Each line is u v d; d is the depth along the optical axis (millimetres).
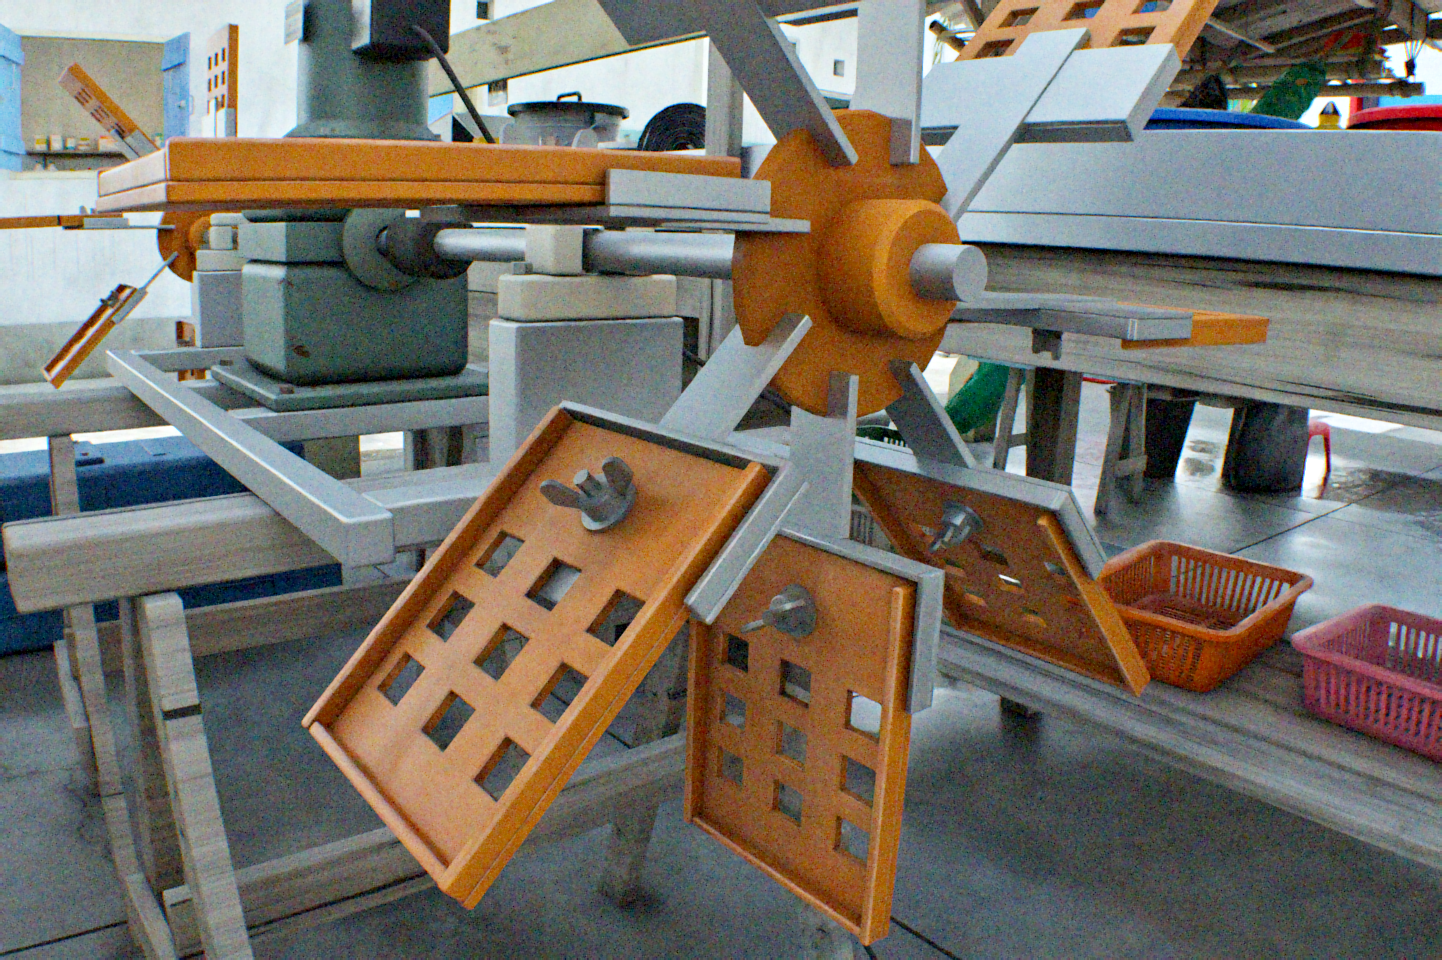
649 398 718
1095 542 543
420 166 288
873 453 613
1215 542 2992
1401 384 833
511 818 349
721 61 1403
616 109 2141
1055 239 1066
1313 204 851
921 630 460
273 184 263
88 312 5388
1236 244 913
